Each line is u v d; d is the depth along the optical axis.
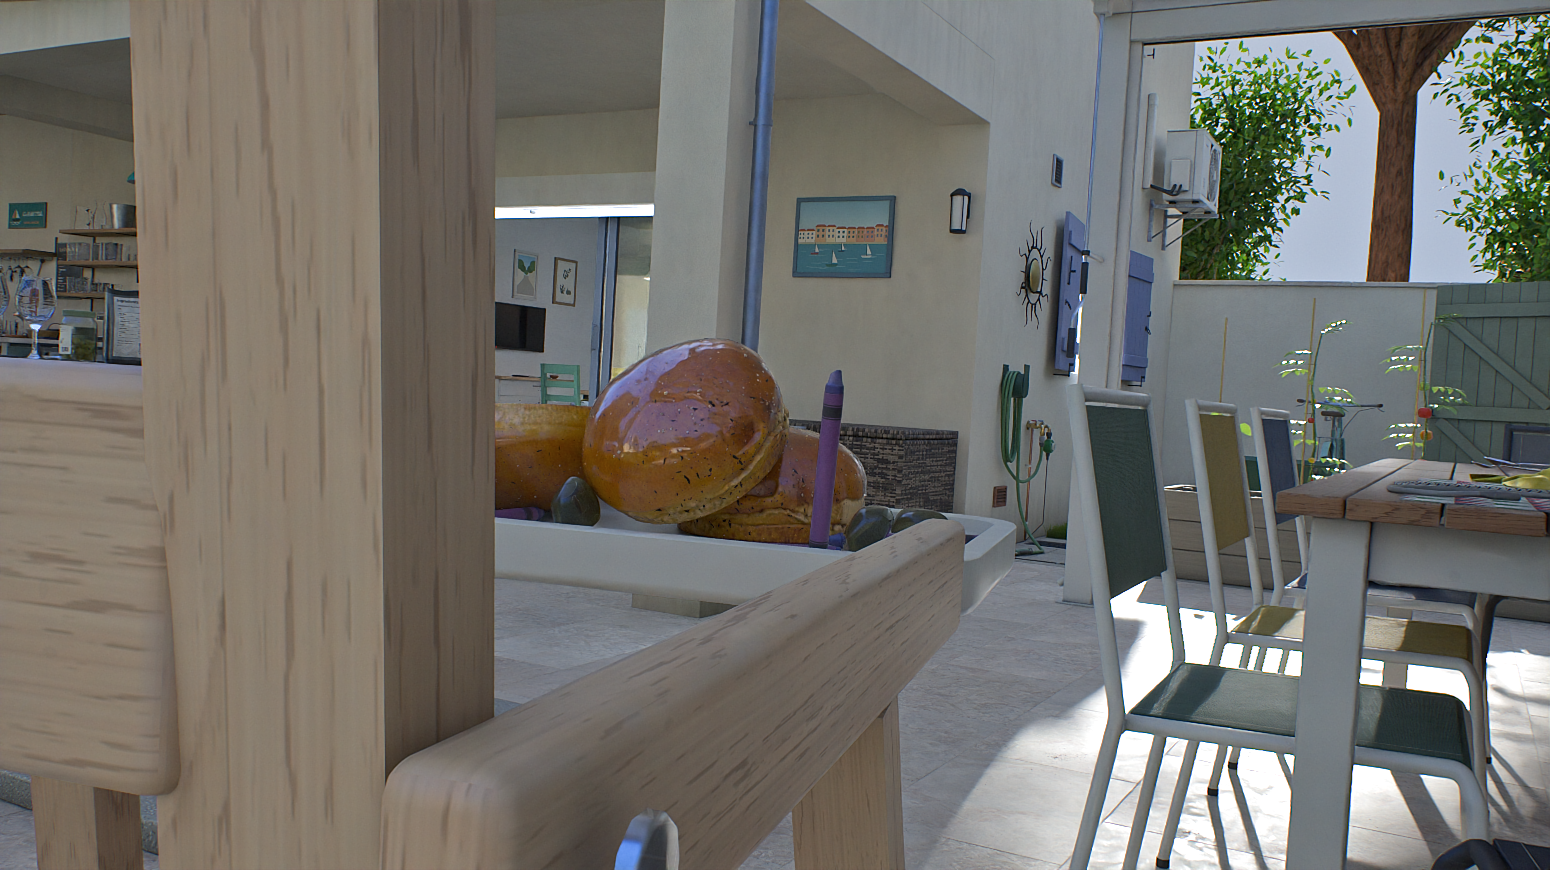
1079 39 8.137
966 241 6.869
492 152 0.165
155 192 0.151
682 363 0.614
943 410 6.937
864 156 7.160
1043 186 7.691
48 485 0.161
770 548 0.509
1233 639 2.290
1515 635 5.255
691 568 0.519
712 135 4.484
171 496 0.156
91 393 0.159
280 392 0.149
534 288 12.109
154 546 0.157
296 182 0.145
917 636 0.390
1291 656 4.476
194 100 0.148
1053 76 7.711
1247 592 6.077
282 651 0.153
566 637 4.047
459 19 0.155
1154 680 3.931
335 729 0.152
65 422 0.160
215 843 0.160
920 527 0.445
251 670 0.155
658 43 6.348
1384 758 1.481
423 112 0.149
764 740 0.235
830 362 7.269
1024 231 7.432
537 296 12.190
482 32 0.161
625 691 0.182
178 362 0.153
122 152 10.387
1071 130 8.124
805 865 0.467
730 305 4.554
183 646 0.158
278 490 0.151
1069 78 8.005
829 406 0.530
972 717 3.329
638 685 0.186
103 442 0.158
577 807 0.157
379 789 0.152
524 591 4.870
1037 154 7.544
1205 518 2.292
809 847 0.465
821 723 0.277
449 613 0.163
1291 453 3.378
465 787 0.141
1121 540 1.757
